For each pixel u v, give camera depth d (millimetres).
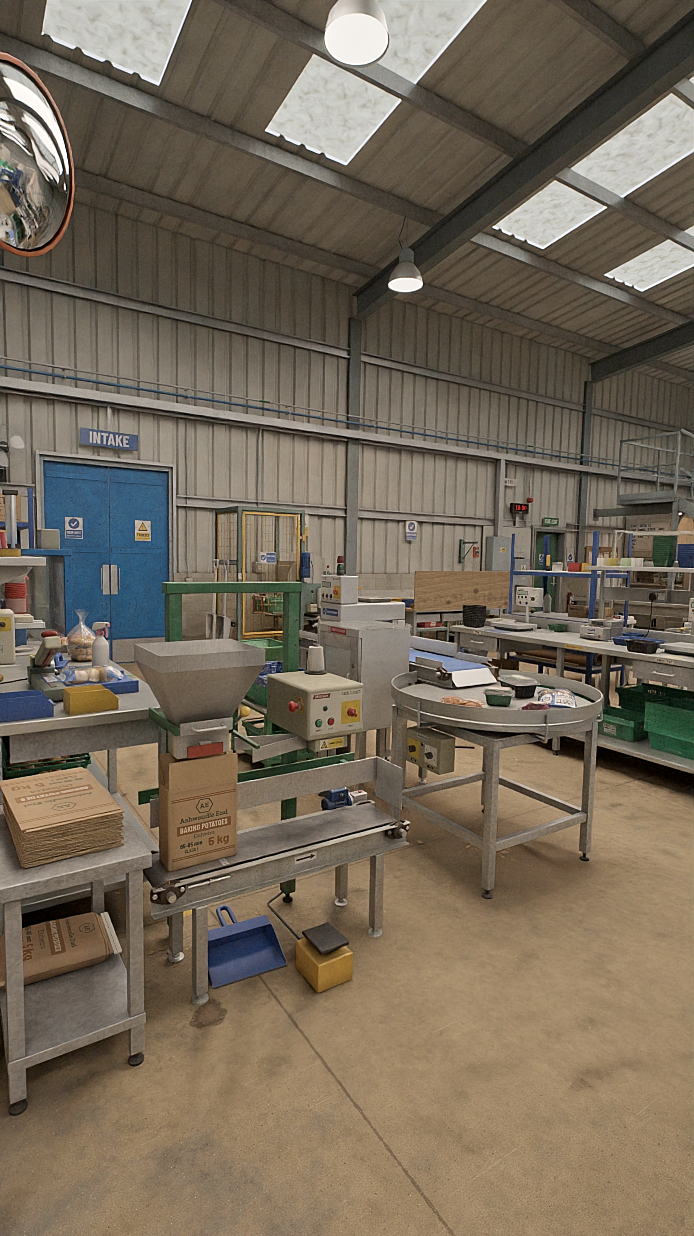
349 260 8786
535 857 3048
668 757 4024
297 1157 1500
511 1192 1426
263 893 2673
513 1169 1481
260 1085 1702
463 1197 1413
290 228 8073
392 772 2502
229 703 2036
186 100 6075
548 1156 1515
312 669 2452
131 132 6400
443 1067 1774
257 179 7169
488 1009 2008
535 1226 1354
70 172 1983
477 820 3470
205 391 8301
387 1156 1507
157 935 2364
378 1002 2030
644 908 2615
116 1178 1441
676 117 6547
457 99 6175
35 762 3402
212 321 8400
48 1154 1495
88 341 7602
